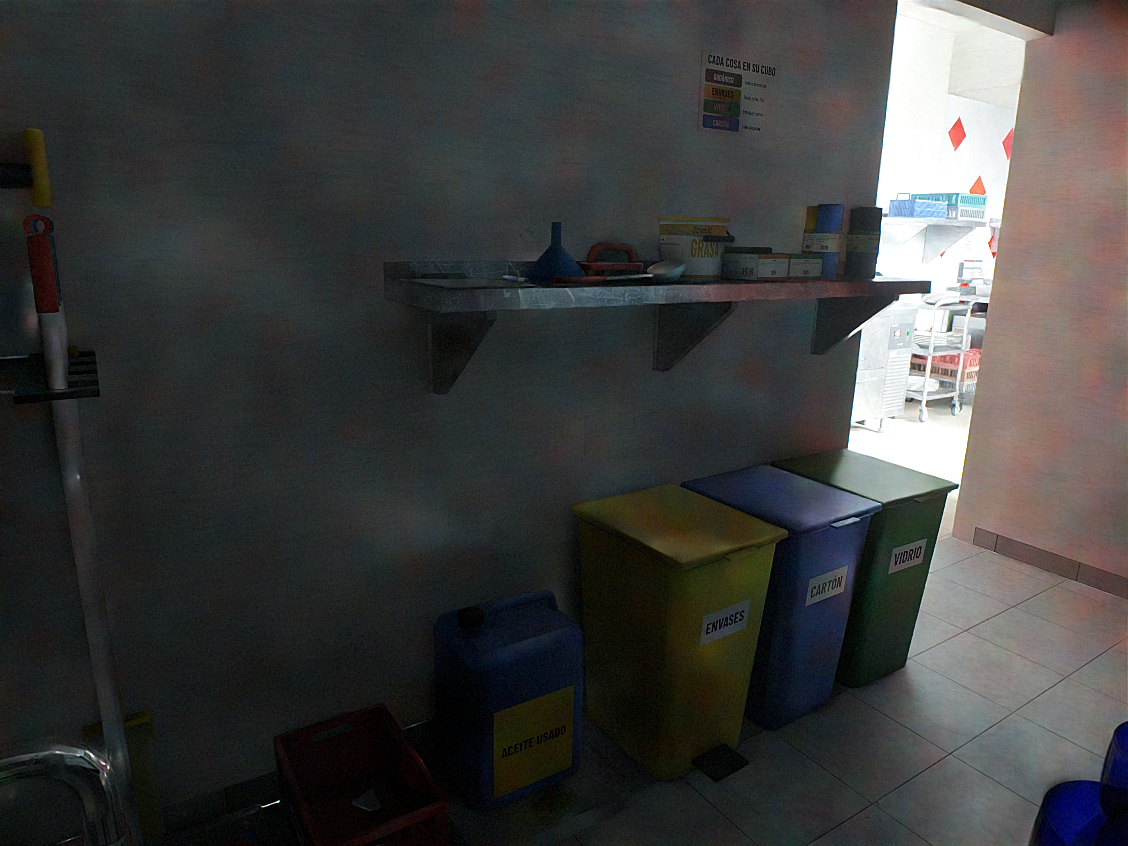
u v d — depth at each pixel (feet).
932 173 19.251
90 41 3.997
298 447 5.129
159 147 4.290
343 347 5.145
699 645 5.632
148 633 4.854
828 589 6.407
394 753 5.607
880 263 18.873
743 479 7.054
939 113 18.875
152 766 4.680
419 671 6.067
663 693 5.688
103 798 1.379
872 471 7.375
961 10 8.225
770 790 5.861
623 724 6.227
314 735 5.678
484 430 5.899
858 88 7.352
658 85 6.065
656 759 5.910
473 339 4.889
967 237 20.748
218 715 5.232
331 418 5.210
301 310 4.937
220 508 4.933
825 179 7.377
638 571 5.683
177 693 5.041
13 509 4.287
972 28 18.141
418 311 5.383
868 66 7.363
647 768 6.039
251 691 5.327
